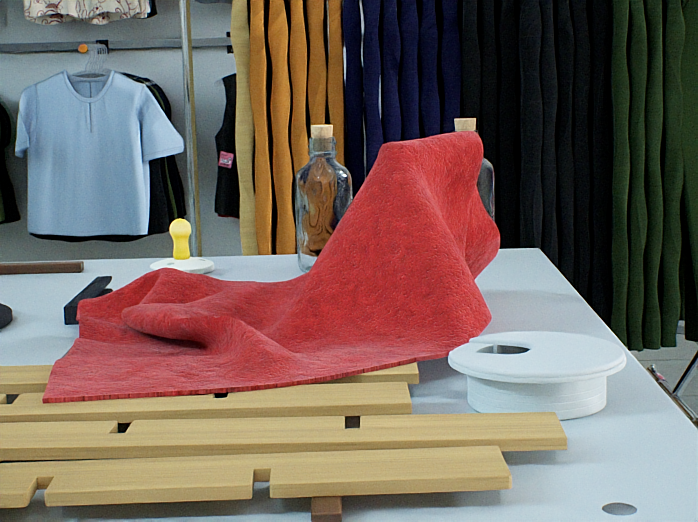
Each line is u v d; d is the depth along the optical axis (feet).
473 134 2.320
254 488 1.509
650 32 9.028
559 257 9.423
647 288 9.328
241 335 1.943
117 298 2.424
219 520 1.411
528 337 1.892
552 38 8.963
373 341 2.049
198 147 15.725
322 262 2.170
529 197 9.080
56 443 1.574
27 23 15.491
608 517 1.386
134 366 1.908
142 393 1.765
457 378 1.971
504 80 9.139
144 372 1.874
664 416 1.745
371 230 2.145
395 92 9.040
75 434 1.608
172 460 1.496
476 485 1.412
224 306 2.251
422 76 9.106
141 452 1.558
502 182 9.342
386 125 9.080
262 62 8.972
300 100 9.092
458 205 2.332
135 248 15.944
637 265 9.200
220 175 14.833
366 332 2.073
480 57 9.534
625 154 9.040
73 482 1.430
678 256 9.303
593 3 9.080
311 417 1.652
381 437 1.560
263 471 1.460
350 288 2.126
